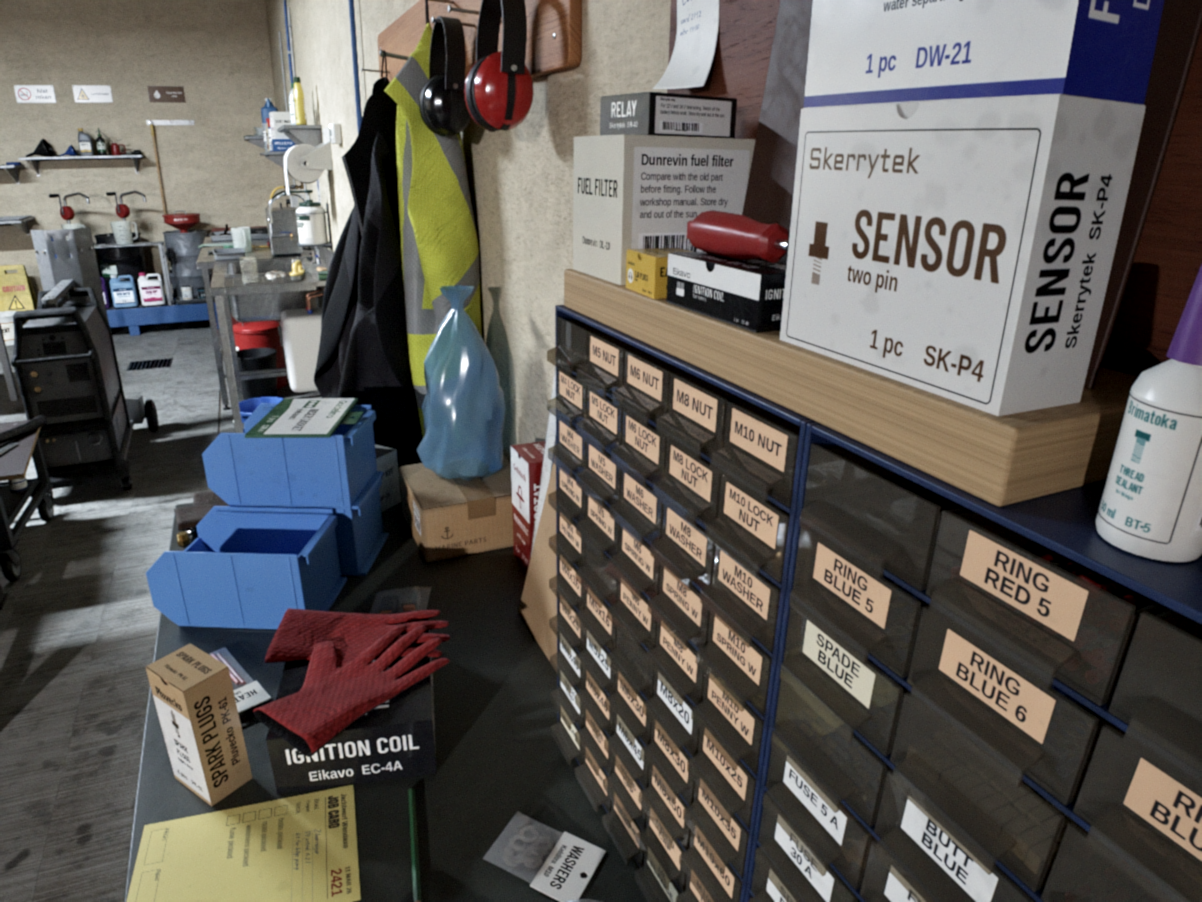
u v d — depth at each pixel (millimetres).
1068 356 321
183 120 6735
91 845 1670
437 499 1270
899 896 388
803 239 409
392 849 738
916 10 321
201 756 757
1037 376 316
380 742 803
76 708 2099
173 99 6647
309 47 3803
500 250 1367
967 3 298
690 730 584
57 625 2473
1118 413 326
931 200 329
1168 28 314
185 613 1068
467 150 1472
